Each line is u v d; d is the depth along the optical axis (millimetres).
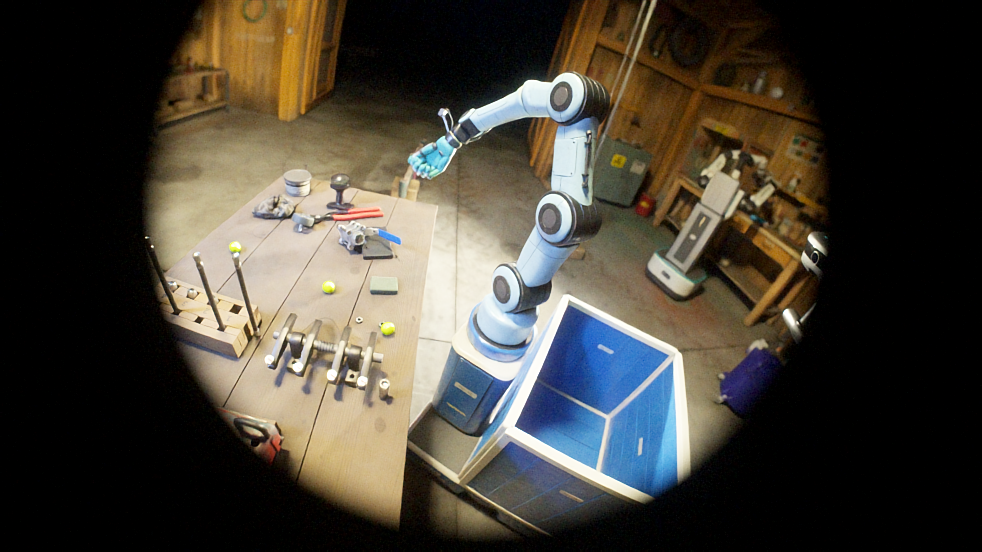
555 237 566
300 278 587
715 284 2779
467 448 836
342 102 5233
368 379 444
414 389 1147
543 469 509
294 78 3403
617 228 3421
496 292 718
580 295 2078
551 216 569
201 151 2254
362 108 5181
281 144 2907
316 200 872
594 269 2453
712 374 1576
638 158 3764
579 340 1002
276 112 3666
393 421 392
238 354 382
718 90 3452
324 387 403
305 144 3086
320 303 550
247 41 3166
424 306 1608
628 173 3812
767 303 2037
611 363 964
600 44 3597
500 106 755
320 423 350
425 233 896
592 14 3285
